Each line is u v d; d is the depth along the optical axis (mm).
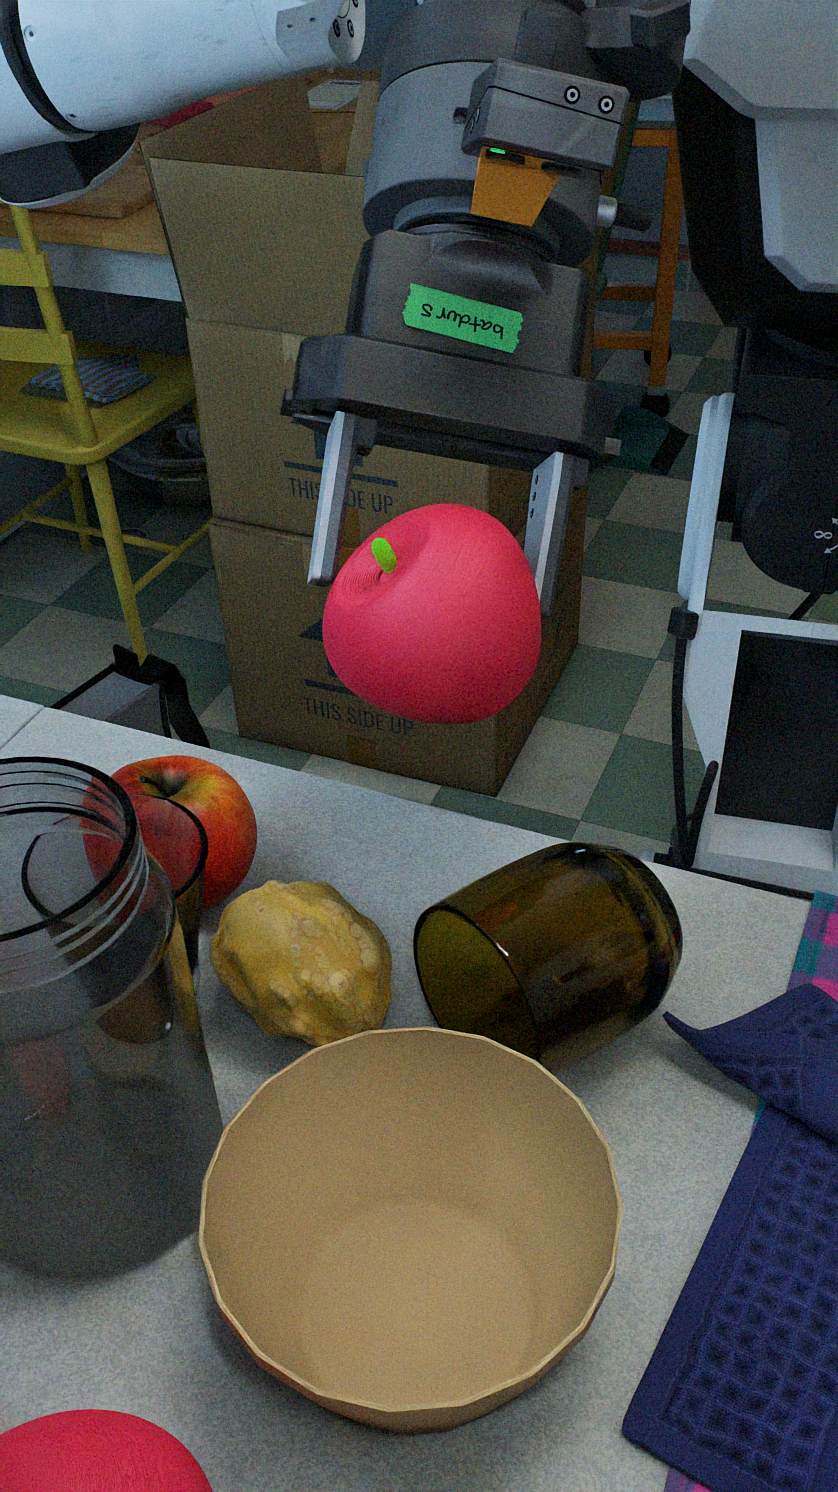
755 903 577
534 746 2112
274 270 1610
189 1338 430
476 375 457
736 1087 501
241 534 1891
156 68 530
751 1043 488
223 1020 535
